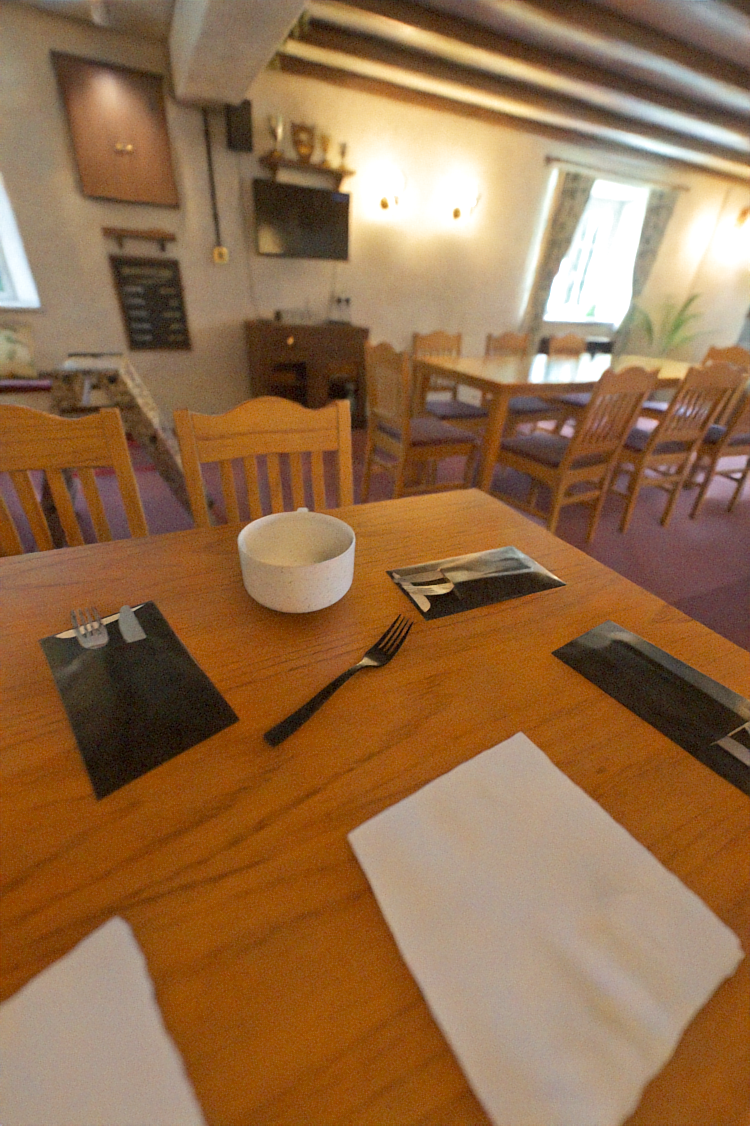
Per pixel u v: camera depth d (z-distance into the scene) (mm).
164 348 3262
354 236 3437
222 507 2392
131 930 243
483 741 357
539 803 313
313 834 290
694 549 2254
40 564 540
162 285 3078
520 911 258
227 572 546
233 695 384
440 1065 206
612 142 3644
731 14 1868
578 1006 224
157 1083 195
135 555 568
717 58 2350
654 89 2709
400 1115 193
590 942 246
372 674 413
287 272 3368
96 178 2611
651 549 2231
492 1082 201
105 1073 196
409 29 2110
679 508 2709
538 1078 202
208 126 2783
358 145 3156
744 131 3118
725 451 2415
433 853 281
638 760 350
